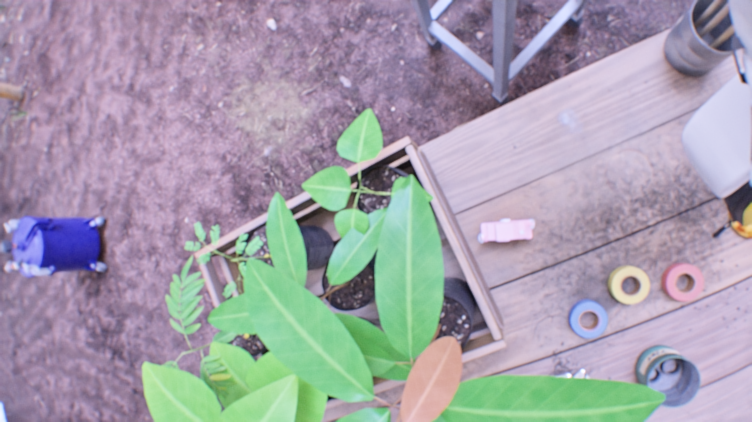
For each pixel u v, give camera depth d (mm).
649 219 619
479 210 705
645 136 622
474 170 708
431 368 281
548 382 263
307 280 784
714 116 213
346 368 303
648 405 259
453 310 527
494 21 849
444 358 293
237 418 334
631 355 626
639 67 623
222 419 335
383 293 348
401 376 414
